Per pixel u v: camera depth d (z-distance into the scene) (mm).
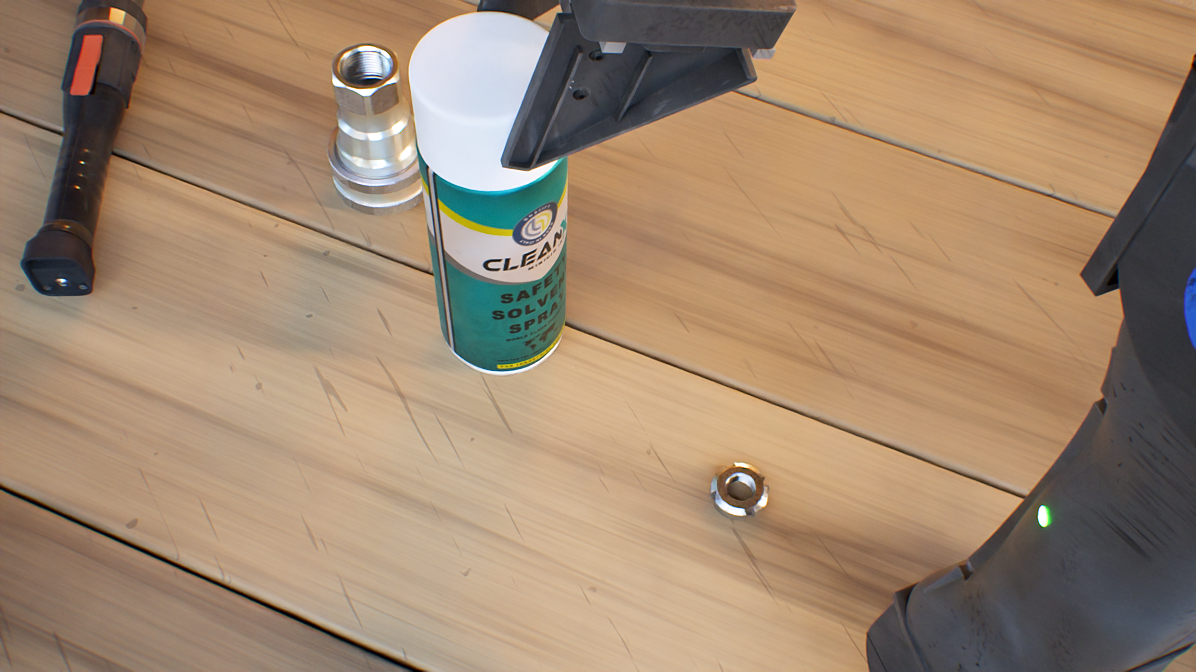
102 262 658
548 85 458
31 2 759
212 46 746
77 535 576
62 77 728
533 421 618
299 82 733
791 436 619
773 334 652
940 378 641
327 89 731
